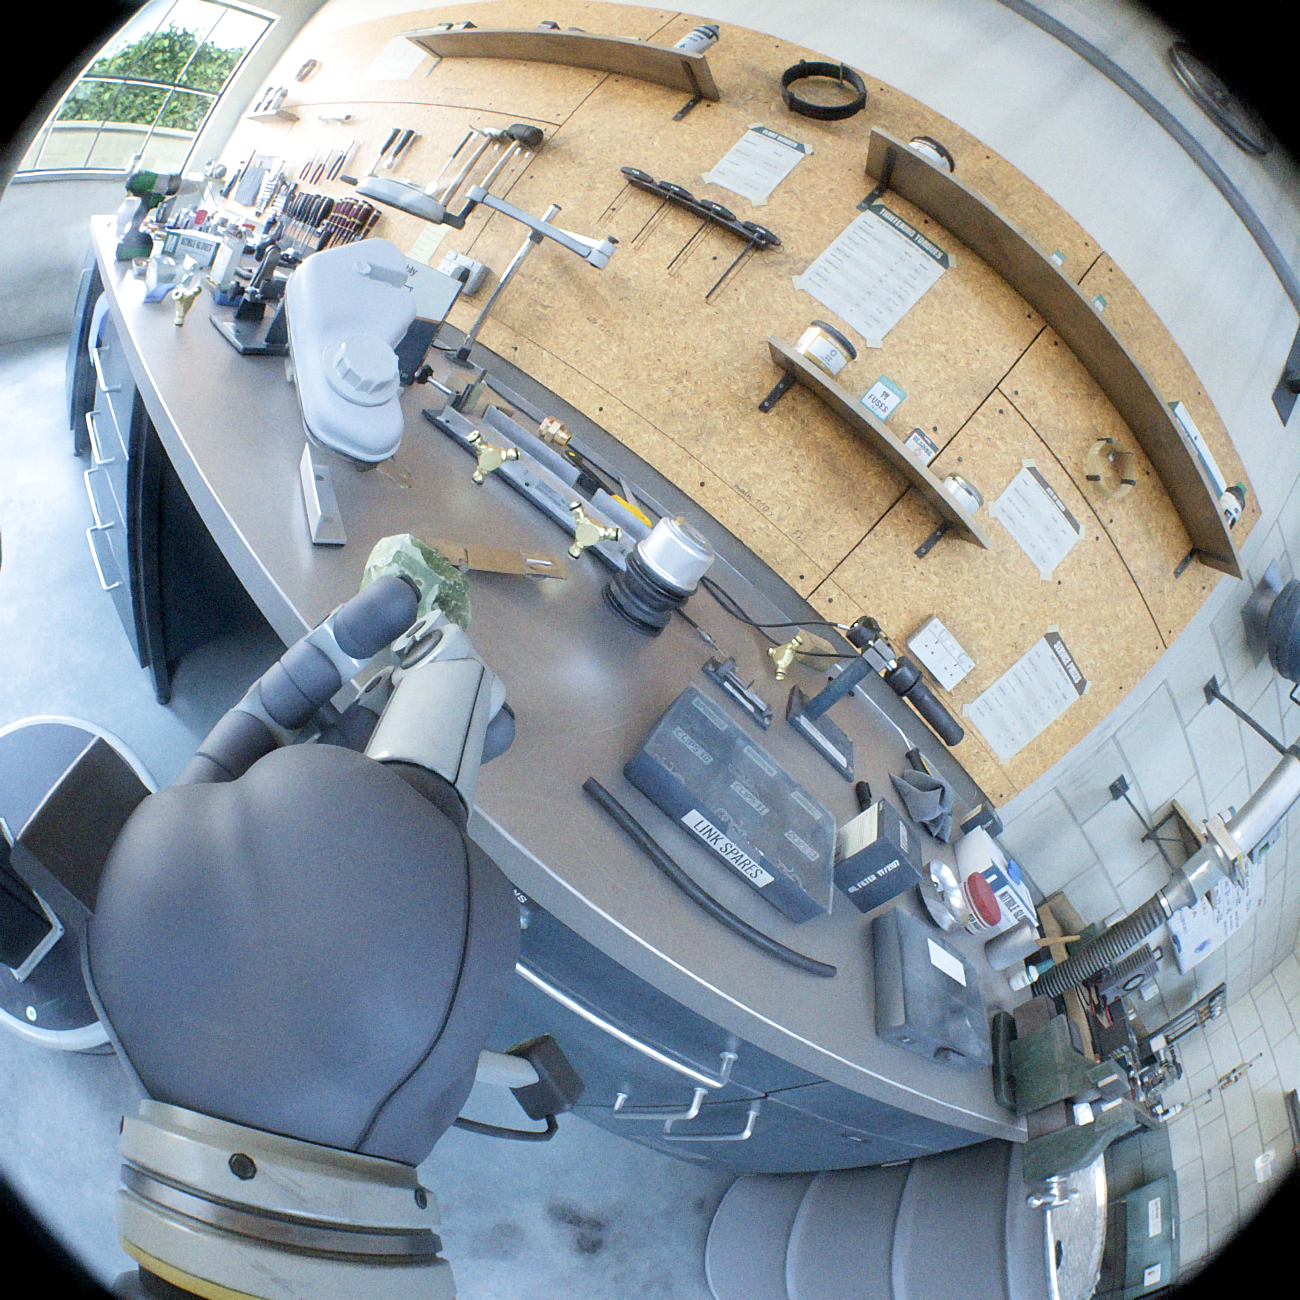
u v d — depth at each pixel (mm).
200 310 394
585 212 759
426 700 112
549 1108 100
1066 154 308
